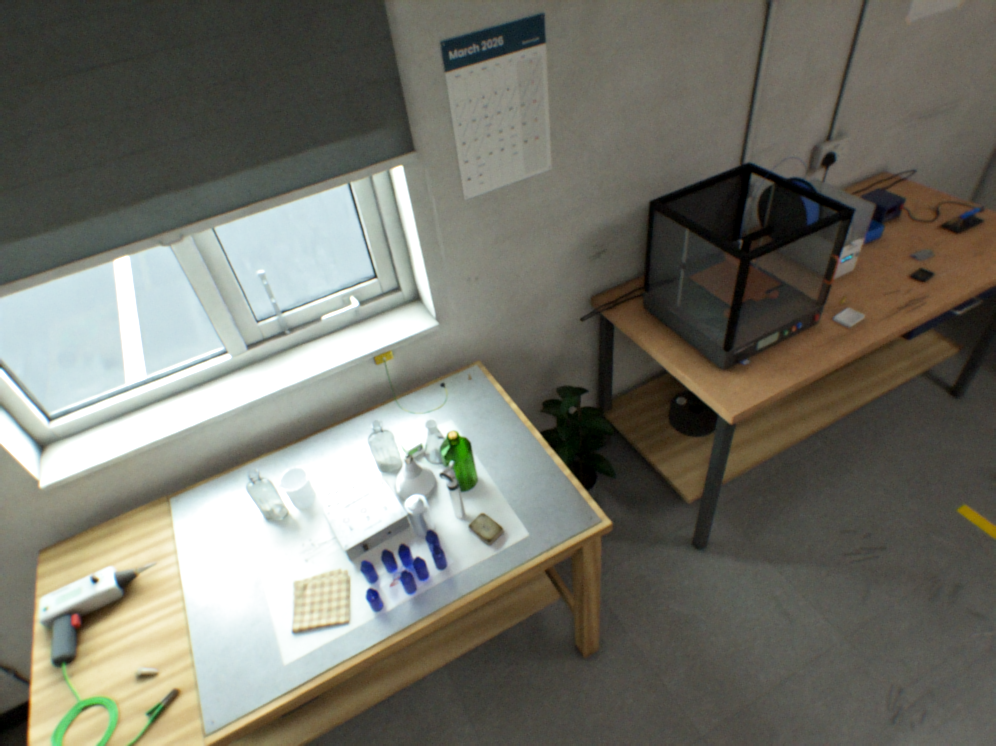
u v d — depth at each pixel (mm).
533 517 1616
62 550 1719
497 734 1978
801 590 2198
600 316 2309
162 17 1218
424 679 2130
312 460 1852
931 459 2524
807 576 2232
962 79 2552
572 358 2431
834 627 2093
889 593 2153
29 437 1735
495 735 1977
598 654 2121
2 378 1621
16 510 1704
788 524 2390
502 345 2208
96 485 1774
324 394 1965
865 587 2178
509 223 1913
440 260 1874
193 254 1663
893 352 2674
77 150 1277
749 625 2131
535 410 2513
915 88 2445
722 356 1879
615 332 2461
